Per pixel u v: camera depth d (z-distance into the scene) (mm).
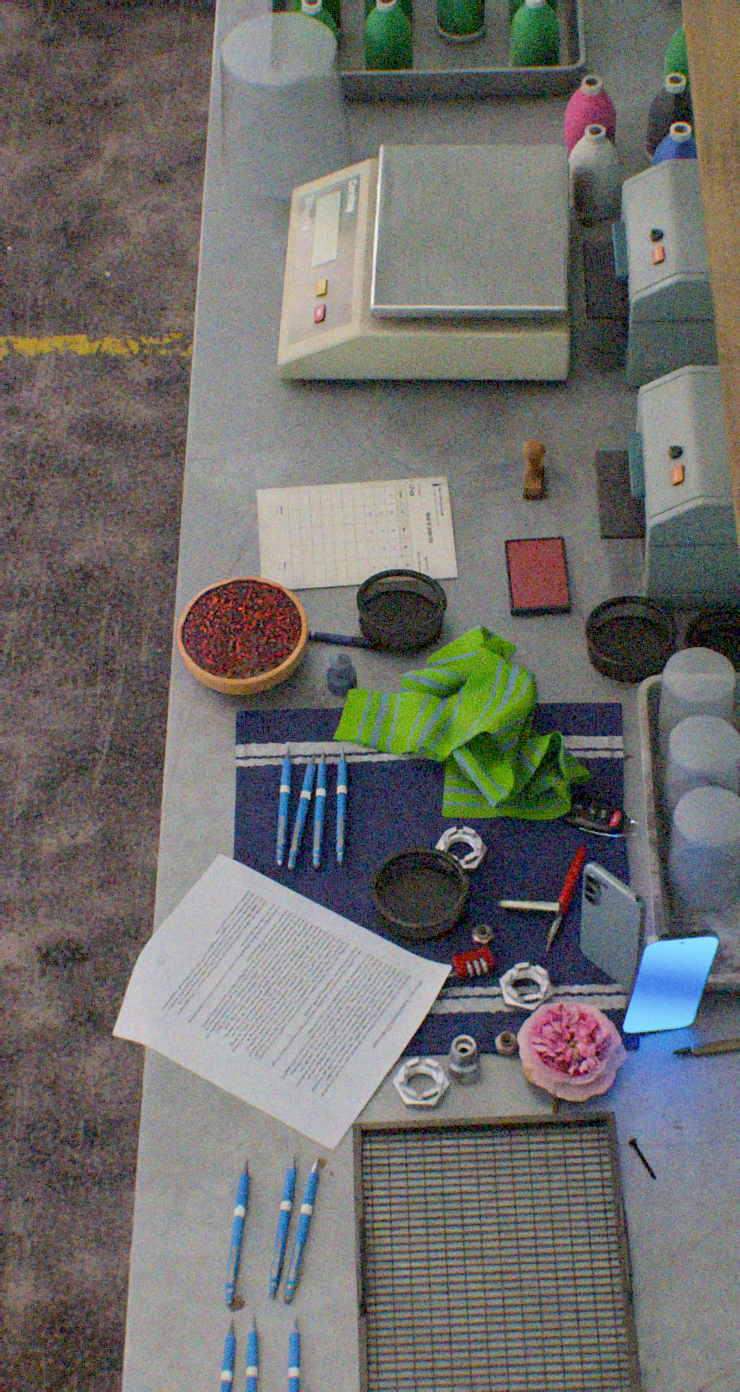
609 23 3424
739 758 2689
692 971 2425
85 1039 3448
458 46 3402
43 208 4442
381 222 3033
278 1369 2304
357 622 2819
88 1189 3314
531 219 3029
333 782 2685
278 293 3134
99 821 3662
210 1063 2491
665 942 2379
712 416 2757
